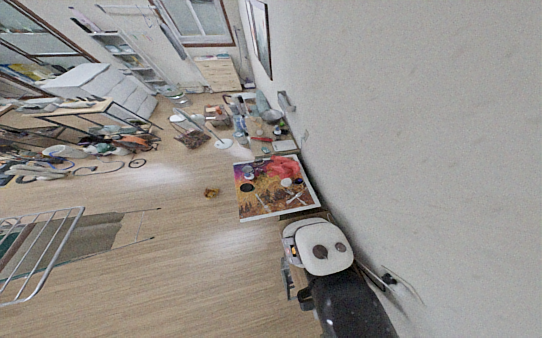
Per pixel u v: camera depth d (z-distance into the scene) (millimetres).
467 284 235
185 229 1362
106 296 1060
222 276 1153
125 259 1203
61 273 1134
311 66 508
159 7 1732
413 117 234
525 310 179
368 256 545
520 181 152
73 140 2053
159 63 2488
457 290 254
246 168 855
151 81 2603
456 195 211
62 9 1699
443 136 203
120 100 1957
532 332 179
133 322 984
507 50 135
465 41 158
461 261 233
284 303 1066
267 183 833
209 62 2388
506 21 131
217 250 1263
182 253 1242
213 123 2318
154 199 1539
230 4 1918
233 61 2643
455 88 177
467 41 156
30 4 1622
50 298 1045
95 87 1688
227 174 1768
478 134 170
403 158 275
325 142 596
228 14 2015
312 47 462
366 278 630
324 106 508
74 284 1096
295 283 613
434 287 299
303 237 534
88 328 961
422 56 198
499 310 204
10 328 951
